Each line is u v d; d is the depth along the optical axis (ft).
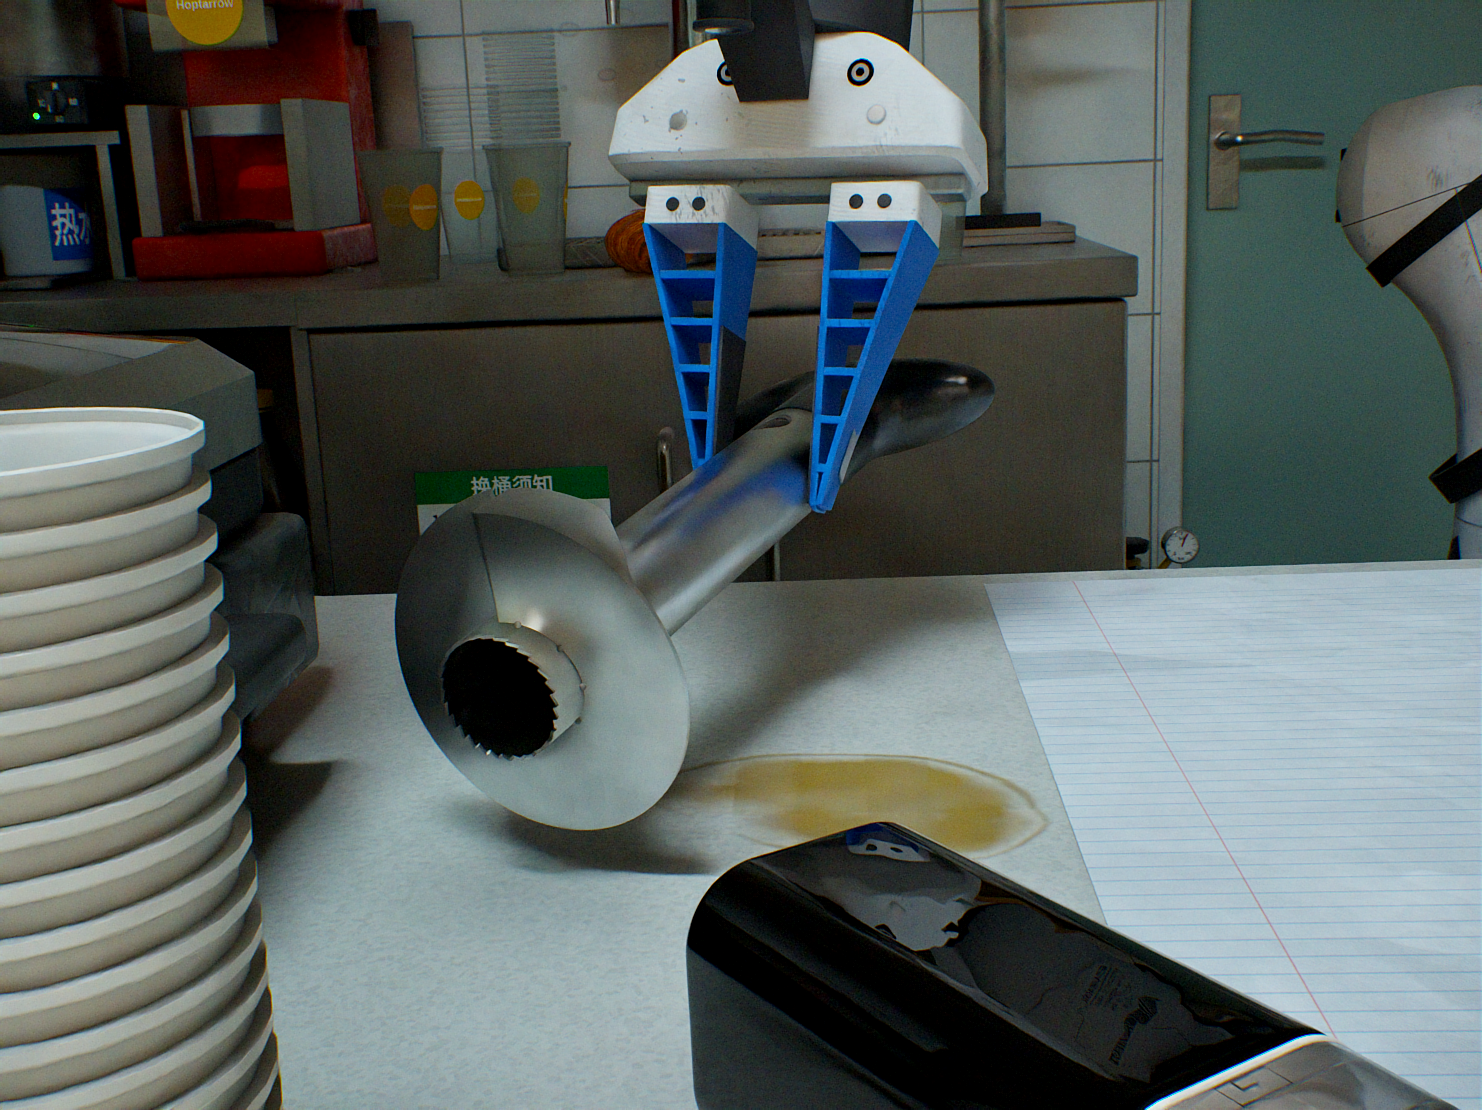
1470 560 2.249
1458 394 3.255
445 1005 1.181
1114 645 1.941
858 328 1.668
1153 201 7.336
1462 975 1.159
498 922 1.306
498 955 1.252
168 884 0.661
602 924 1.294
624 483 5.685
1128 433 7.573
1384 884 1.301
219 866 0.678
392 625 2.172
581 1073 1.085
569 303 5.521
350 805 1.562
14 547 0.593
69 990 0.630
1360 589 2.129
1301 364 7.721
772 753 1.645
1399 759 1.555
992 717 1.719
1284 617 2.022
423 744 1.718
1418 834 1.390
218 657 0.679
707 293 1.780
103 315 5.602
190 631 0.669
